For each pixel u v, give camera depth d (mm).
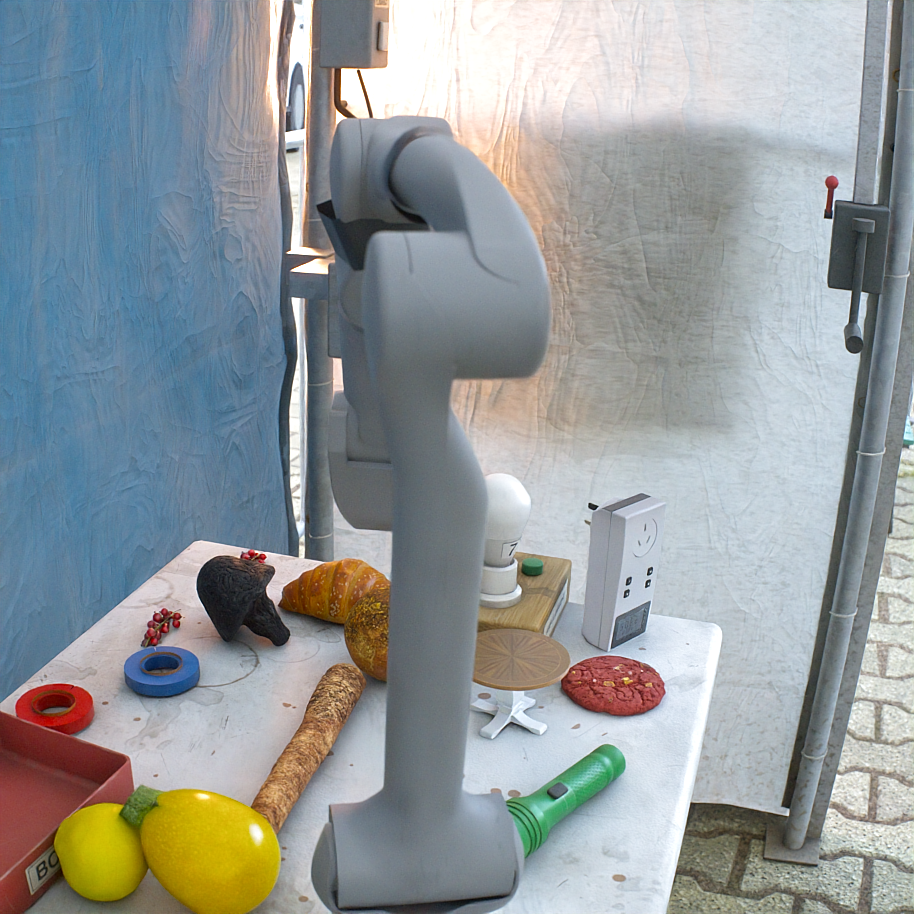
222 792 893
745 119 1645
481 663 978
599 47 1660
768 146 1649
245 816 746
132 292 1463
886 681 2483
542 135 1717
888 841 1942
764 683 1926
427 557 550
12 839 807
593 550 1114
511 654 993
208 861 715
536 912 774
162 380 1566
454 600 564
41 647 1343
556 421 1852
